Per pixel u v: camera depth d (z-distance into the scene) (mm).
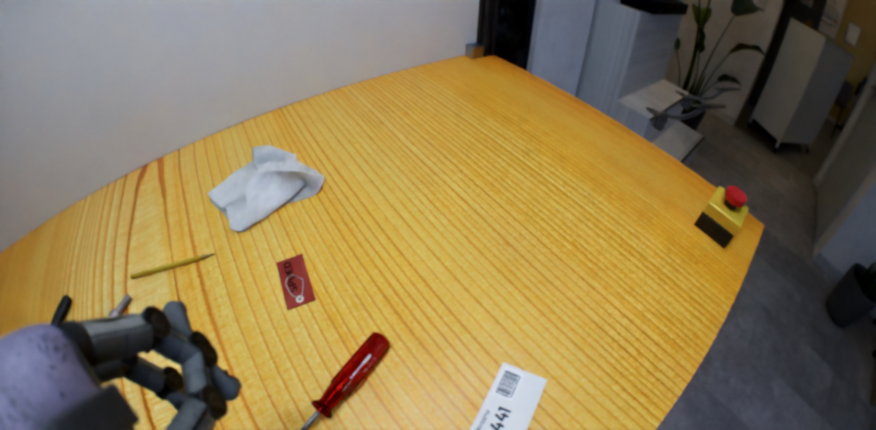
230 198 464
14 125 237
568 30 1370
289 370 293
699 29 1634
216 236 411
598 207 500
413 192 505
